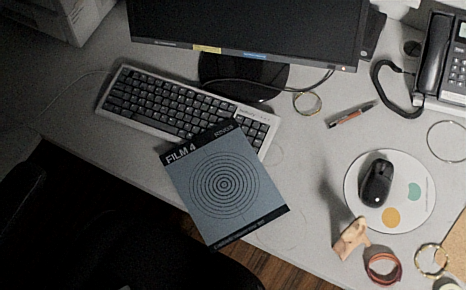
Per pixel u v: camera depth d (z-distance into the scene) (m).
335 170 1.304
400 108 1.375
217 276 1.386
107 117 1.378
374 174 1.255
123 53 1.479
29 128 1.383
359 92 1.400
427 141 1.327
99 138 1.363
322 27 1.249
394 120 1.360
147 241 1.432
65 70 1.461
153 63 1.461
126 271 1.392
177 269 1.391
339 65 1.312
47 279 1.377
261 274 1.943
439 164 1.302
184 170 1.298
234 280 1.387
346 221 1.245
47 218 2.061
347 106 1.382
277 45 1.310
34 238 2.026
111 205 2.079
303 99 1.395
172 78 1.437
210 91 1.402
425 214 1.242
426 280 1.175
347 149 1.328
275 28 1.276
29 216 2.067
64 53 1.488
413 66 1.433
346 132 1.349
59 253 1.453
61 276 1.371
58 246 1.443
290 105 1.388
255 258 1.970
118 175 1.327
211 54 1.451
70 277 1.373
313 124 1.362
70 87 1.435
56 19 1.410
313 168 1.308
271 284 1.925
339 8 1.205
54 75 1.455
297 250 1.219
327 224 1.244
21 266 1.976
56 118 1.393
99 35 1.511
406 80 1.413
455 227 1.224
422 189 1.270
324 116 1.371
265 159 1.323
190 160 1.305
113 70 1.455
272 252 1.231
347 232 1.124
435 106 1.354
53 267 1.402
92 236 1.419
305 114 1.365
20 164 1.275
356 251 1.212
